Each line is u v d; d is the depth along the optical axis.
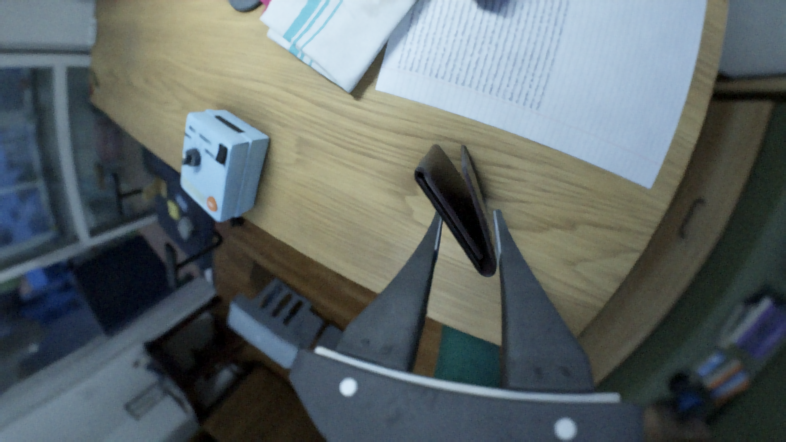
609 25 0.148
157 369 1.204
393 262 0.283
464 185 0.218
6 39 0.422
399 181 0.262
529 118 0.196
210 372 1.530
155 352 1.292
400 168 0.259
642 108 0.148
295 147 0.311
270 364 1.876
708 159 0.425
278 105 0.311
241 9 0.300
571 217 0.192
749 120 0.281
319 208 0.313
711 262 0.330
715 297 0.281
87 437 0.817
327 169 0.297
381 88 0.250
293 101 0.300
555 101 0.184
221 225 1.674
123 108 0.552
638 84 0.146
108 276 0.808
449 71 0.219
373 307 0.105
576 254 0.194
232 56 0.332
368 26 0.227
